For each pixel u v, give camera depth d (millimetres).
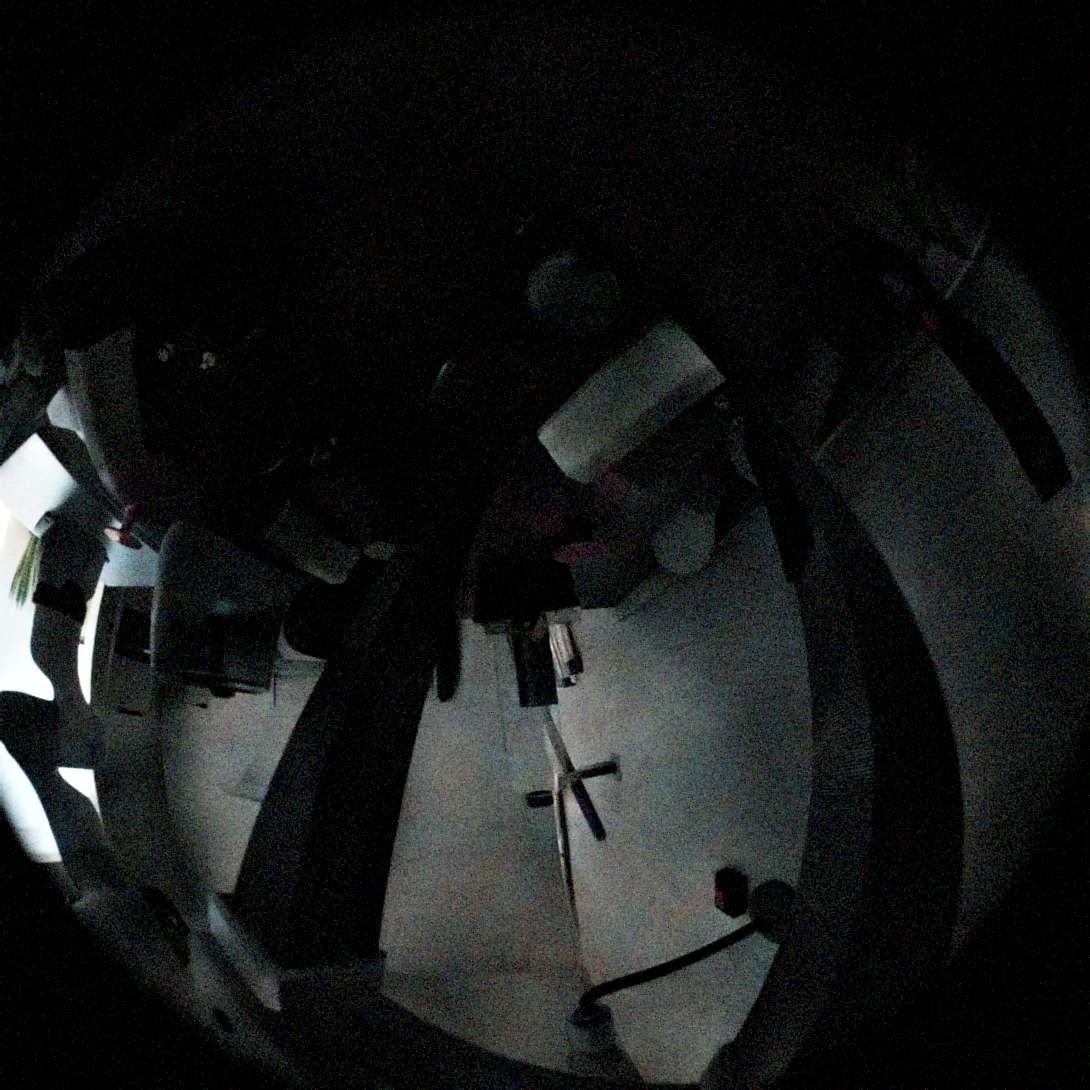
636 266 58
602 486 177
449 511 63
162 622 121
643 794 494
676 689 413
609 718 674
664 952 303
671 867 364
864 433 139
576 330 67
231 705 1147
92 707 489
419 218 71
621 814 587
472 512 69
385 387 144
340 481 120
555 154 52
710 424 114
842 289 82
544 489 173
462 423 177
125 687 769
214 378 60
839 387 139
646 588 465
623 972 430
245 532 136
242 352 60
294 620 258
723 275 96
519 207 73
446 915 912
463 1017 437
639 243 87
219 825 848
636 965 380
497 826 1145
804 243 67
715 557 330
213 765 987
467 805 1171
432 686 1366
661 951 313
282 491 118
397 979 630
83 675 507
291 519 126
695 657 371
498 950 843
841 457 163
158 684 1038
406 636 52
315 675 1220
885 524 135
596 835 553
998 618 51
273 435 139
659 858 406
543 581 350
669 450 128
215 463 90
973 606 70
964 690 68
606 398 91
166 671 114
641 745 515
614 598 547
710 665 341
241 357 61
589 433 100
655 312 71
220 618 147
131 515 96
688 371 73
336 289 89
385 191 57
